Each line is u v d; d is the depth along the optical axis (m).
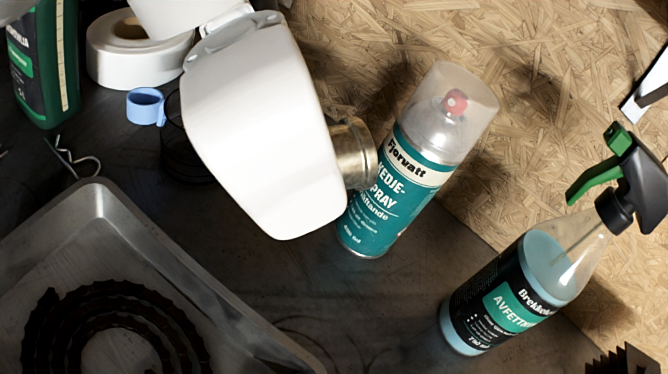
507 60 0.335
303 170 0.142
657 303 0.333
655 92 0.223
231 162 0.132
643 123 0.270
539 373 0.355
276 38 0.146
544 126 0.346
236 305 0.250
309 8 0.431
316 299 0.327
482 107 0.379
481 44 0.342
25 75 0.262
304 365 0.244
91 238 0.272
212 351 0.260
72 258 0.254
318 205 0.156
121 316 0.237
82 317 0.224
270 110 0.127
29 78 0.262
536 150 0.365
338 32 0.429
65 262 0.249
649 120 0.264
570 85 0.306
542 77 0.321
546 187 0.378
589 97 0.299
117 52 0.358
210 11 0.139
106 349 0.225
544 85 0.324
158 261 0.271
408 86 0.418
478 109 0.383
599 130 0.308
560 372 0.366
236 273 0.314
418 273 0.387
